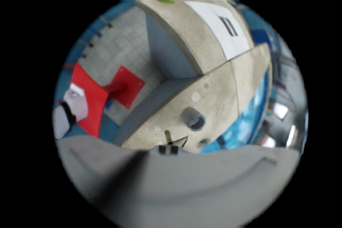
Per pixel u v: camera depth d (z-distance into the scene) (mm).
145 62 686
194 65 164
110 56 435
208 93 188
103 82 555
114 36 281
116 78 620
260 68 234
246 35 100
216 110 229
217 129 284
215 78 173
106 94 184
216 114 238
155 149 73
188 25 82
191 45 115
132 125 350
